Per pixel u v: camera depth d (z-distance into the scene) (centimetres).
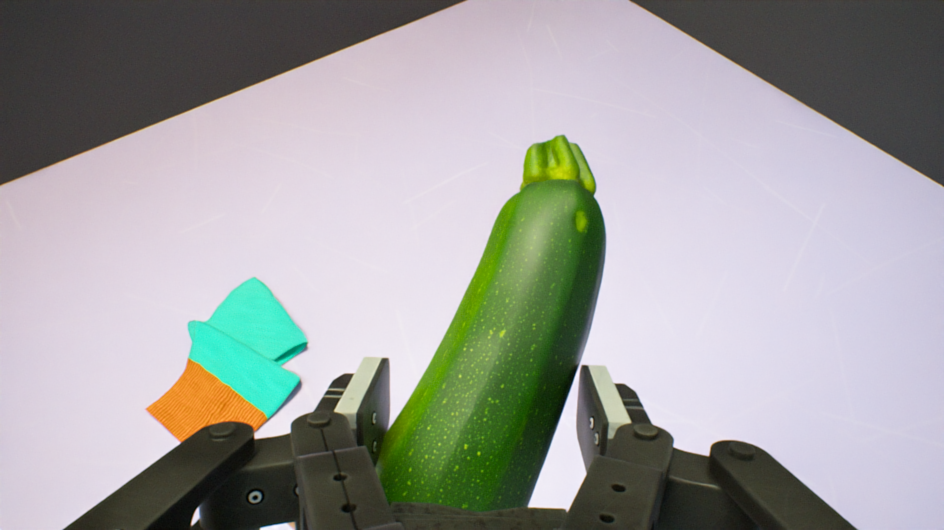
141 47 52.7
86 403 41.7
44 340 44.2
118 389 42.5
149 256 49.2
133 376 43.1
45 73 49.1
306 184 55.0
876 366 48.0
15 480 38.5
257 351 44.3
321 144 58.1
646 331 48.4
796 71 66.0
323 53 65.6
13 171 52.3
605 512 9.9
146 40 52.6
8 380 42.3
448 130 60.6
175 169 54.9
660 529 13.1
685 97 66.5
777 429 44.3
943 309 51.9
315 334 46.1
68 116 52.4
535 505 39.9
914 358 48.7
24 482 38.5
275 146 57.5
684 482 12.7
